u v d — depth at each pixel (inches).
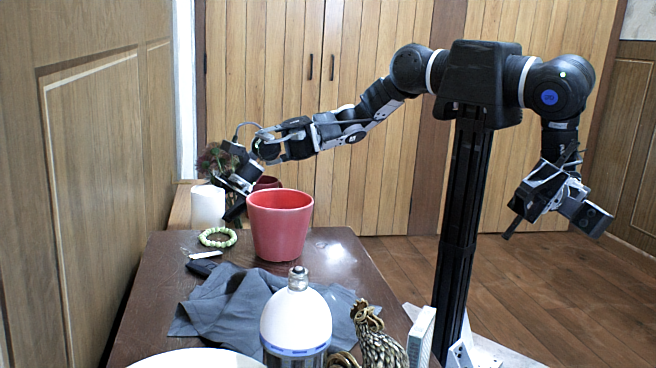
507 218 131.10
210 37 102.08
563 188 28.96
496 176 126.51
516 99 36.71
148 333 23.40
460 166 41.08
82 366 19.93
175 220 47.08
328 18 105.92
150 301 26.06
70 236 18.38
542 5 115.26
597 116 127.49
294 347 15.40
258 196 32.73
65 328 17.74
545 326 89.91
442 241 43.52
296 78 108.32
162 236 33.99
